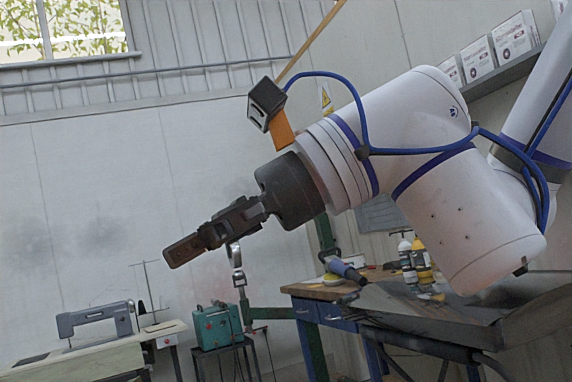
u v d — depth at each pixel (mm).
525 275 1703
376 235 3421
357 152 520
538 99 583
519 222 501
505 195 514
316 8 5012
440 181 514
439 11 2437
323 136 536
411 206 536
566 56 564
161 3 4577
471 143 540
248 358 4357
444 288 1825
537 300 1397
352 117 542
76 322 3695
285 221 541
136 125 4353
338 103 3597
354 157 528
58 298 4005
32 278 3972
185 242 504
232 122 4596
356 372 4154
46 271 4007
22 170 4055
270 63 4795
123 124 4324
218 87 4622
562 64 566
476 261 496
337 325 2706
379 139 530
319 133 540
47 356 3648
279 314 3802
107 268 4136
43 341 3936
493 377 2547
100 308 3755
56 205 4091
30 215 4028
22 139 4086
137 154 4323
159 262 4256
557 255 2040
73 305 4029
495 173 533
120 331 3756
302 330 3394
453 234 507
